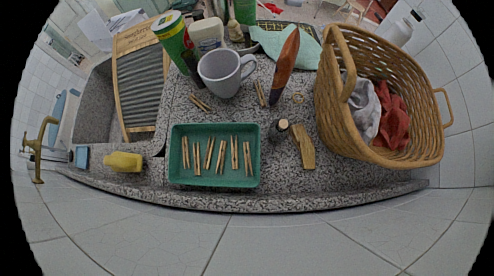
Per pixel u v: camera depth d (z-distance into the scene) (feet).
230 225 0.647
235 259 0.360
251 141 1.077
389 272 0.176
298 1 4.582
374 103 0.837
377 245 0.320
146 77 1.434
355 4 3.429
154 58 1.336
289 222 0.691
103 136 1.801
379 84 1.034
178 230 0.516
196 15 0.827
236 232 0.568
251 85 1.151
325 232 0.524
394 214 0.530
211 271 0.288
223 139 1.076
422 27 0.471
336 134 0.733
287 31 1.208
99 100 1.591
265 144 1.089
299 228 0.602
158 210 0.730
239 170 1.050
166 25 0.590
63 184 0.527
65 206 0.278
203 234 0.517
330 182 1.059
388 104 0.998
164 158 1.070
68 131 1.705
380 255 0.263
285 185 1.053
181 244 0.406
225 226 0.641
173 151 0.967
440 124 0.593
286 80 0.723
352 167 1.076
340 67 1.038
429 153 0.688
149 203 0.837
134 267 0.212
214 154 1.061
